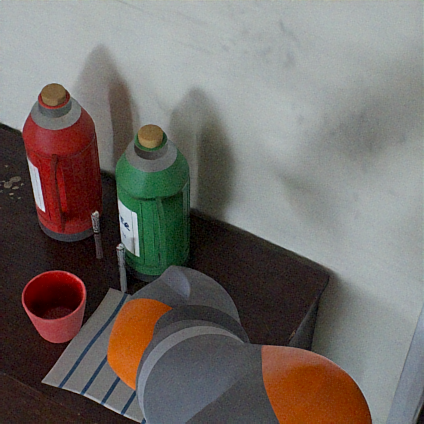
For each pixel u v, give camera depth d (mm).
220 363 1015
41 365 1811
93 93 1940
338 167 1742
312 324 2058
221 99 1769
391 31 1480
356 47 1534
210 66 1724
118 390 1783
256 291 1916
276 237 1972
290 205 1881
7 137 2141
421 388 2070
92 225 1969
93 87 1926
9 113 2133
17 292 1904
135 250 1858
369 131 1645
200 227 2006
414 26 1453
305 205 1859
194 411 1029
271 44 1617
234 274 1939
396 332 1996
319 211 1851
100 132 2018
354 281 1947
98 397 1773
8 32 1937
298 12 1542
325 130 1694
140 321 1243
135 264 1893
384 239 1816
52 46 1900
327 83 1616
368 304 1977
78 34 1838
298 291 1918
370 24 1490
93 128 1818
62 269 1938
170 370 1060
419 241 1773
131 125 1951
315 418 879
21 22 1896
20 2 1856
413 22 1449
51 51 1913
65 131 1767
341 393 901
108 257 1957
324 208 1838
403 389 2099
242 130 1799
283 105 1702
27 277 1925
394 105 1578
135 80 1849
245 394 908
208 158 1904
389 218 1770
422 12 1429
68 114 1766
